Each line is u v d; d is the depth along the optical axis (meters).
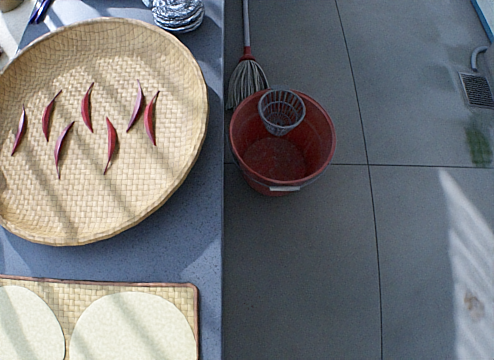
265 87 1.528
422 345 1.246
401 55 1.685
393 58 1.676
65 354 0.415
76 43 0.558
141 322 0.430
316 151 1.370
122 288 0.445
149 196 0.478
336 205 1.430
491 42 1.741
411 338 1.258
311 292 1.323
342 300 1.312
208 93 0.539
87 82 0.541
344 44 1.693
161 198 0.442
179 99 0.530
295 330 1.278
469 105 1.598
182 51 0.515
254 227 1.401
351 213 1.420
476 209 1.427
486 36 1.780
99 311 0.433
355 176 1.470
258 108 1.251
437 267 1.347
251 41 1.685
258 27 1.716
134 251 0.464
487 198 1.443
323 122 1.284
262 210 1.422
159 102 0.528
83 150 0.503
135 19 0.535
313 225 1.404
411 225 1.404
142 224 0.476
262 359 1.244
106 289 0.444
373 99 1.592
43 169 0.494
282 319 1.291
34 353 0.411
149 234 0.472
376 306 1.302
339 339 1.265
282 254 1.368
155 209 0.442
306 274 1.344
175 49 0.527
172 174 0.485
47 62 0.552
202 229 0.474
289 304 1.309
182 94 0.530
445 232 1.394
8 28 0.594
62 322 0.428
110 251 0.464
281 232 1.395
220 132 0.518
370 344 1.256
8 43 0.581
